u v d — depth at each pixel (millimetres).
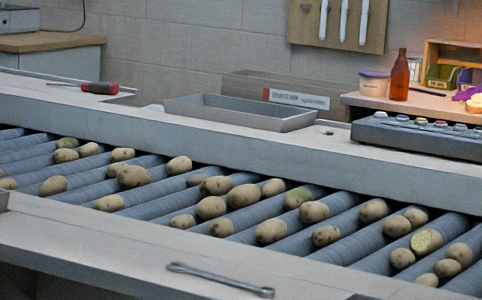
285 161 2431
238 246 1666
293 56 4816
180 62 5107
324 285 1519
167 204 2210
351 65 4687
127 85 5274
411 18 4524
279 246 1963
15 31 5130
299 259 1623
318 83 4720
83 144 2731
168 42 5123
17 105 2787
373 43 4590
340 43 4627
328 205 2278
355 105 3996
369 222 2186
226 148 2501
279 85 4599
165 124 2574
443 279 1926
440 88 4294
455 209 2253
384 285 1533
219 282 1501
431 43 4349
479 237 2113
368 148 2425
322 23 4640
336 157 2369
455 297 1503
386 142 2424
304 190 2282
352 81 4695
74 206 1823
